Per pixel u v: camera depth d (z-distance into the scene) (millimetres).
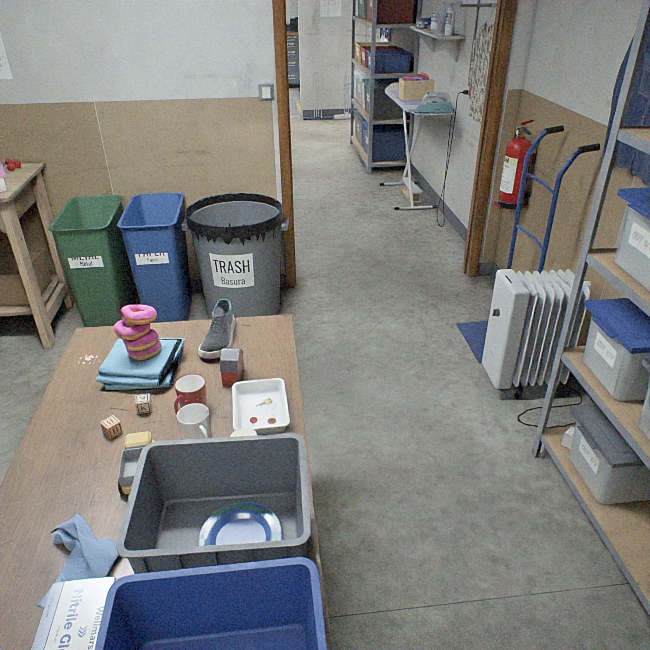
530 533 2175
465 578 2017
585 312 2592
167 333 1983
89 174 3340
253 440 1290
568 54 2854
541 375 2789
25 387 2962
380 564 2067
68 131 3206
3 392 2928
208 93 3186
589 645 1815
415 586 1992
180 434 1551
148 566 1072
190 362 1835
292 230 3664
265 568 1014
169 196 3416
